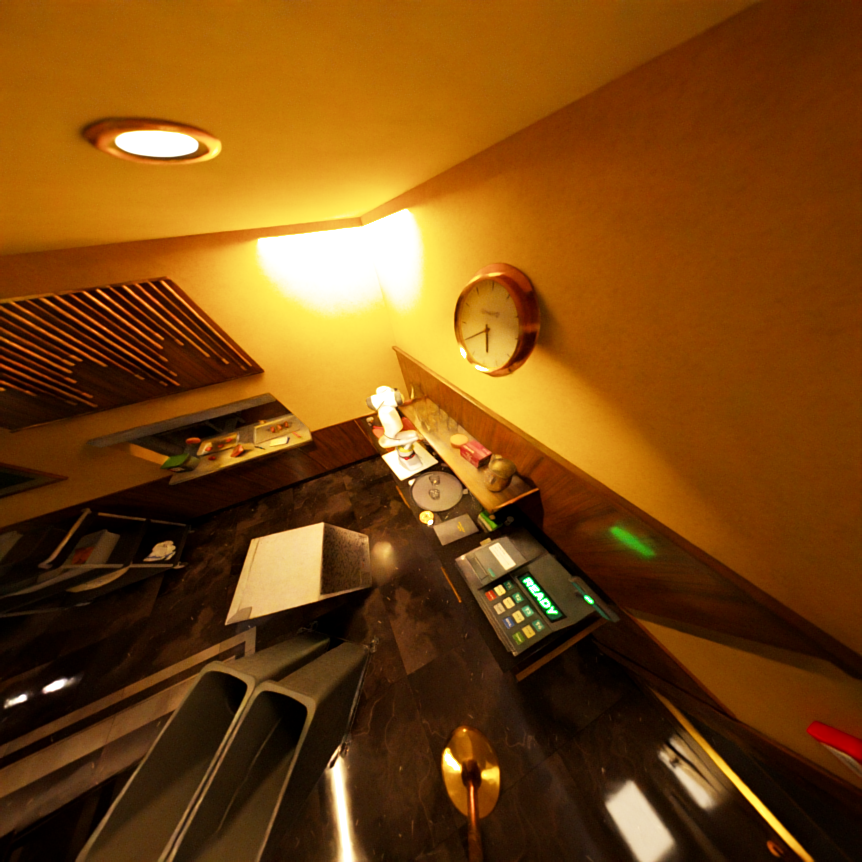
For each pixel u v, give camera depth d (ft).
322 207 2.368
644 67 0.793
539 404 2.191
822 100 0.601
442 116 0.945
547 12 0.548
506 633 2.549
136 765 3.552
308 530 4.319
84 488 5.056
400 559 5.986
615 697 3.894
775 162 0.692
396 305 4.014
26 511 4.938
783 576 1.242
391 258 3.213
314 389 5.411
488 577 2.798
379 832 3.219
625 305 1.200
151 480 5.607
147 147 0.852
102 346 3.296
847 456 0.862
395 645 4.708
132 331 3.327
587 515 2.291
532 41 0.628
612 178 0.997
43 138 0.735
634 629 2.857
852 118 0.585
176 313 3.363
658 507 1.678
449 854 3.052
